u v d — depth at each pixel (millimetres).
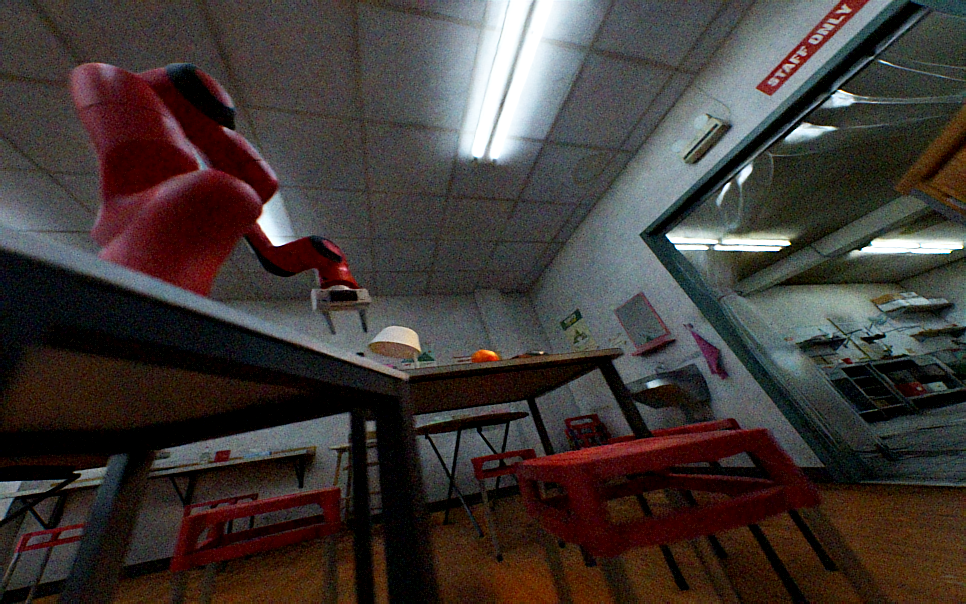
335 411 441
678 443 394
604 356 841
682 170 2160
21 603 1914
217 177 432
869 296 6377
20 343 128
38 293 139
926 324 6167
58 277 147
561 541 1296
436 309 4004
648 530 336
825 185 3292
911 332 5888
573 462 390
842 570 345
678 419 2362
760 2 1672
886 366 4615
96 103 435
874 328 5722
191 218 419
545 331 4103
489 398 1217
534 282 4264
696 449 385
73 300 150
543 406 3340
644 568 985
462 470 2942
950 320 6357
